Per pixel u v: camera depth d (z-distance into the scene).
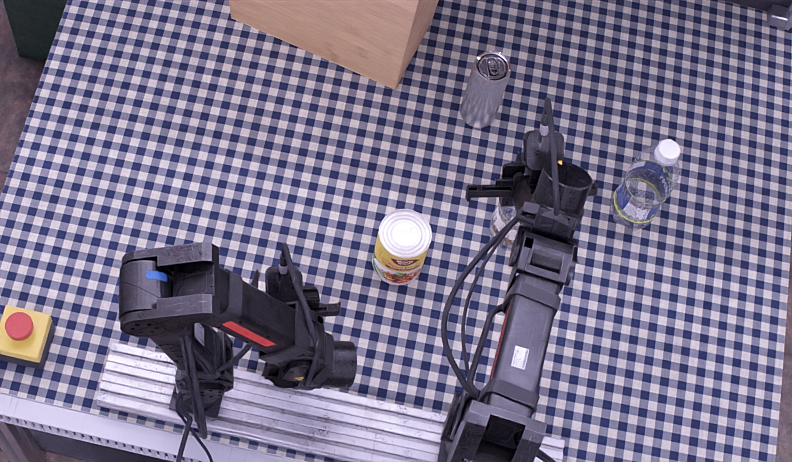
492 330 1.857
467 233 1.913
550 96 2.000
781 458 2.582
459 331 1.856
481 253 1.531
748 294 1.879
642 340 1.852
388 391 1.823
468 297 1.504
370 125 1.978
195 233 1.911
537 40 2.038
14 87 2.893
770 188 1.945
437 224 1.918
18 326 1.772
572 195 1.466
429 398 1.819
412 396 1.820
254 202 1.929
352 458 1.763
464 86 2.005
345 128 1.976
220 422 1.774
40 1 2.681
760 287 1.884
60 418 1.810
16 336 1.767
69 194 1.933
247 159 1.956
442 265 1.894
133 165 1.951
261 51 2.026
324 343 1.601
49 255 1.897
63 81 2.005
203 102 1.992
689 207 1.931
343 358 1.658
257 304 1.489
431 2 1.908
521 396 1.354
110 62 2.018
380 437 1.767
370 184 1.941
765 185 1.947
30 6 2.709
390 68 1.946
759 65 2.028
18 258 1.895
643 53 2.032
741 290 1.882
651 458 1.787
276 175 1.946
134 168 1.950
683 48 2.037
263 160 1.955
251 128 1.975
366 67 1.979
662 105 1.997
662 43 2.040
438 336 1.853
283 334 1.526
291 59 2.021
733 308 1.871
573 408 1.814
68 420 1.809
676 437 1.799
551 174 1.475
